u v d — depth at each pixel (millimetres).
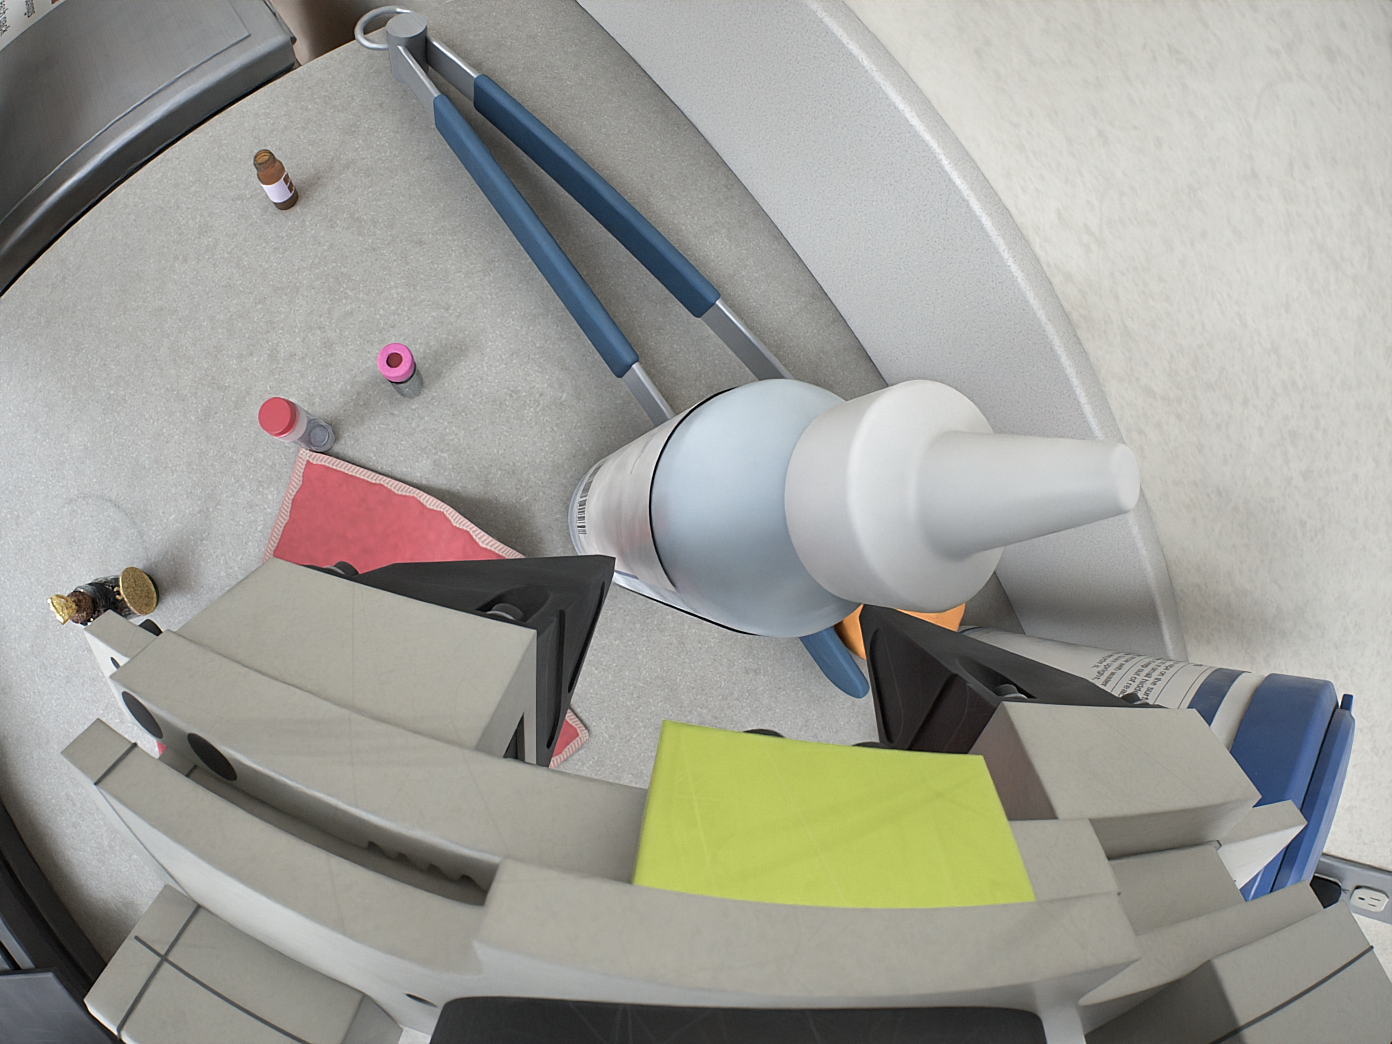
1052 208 152
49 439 137
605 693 210
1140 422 173
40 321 134
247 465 170
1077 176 136
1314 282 87
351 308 185
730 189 240
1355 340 83
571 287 189
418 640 58
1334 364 92
